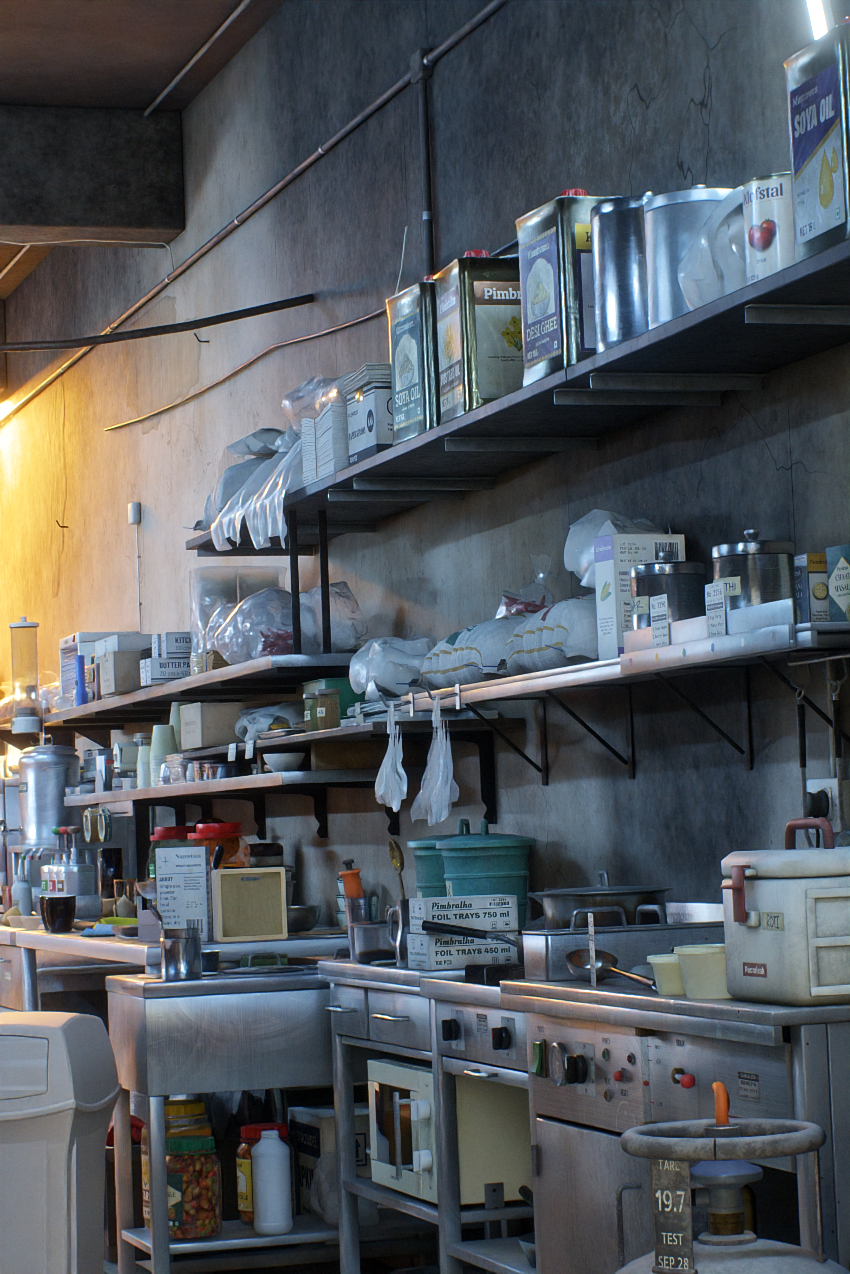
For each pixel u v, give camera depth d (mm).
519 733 6411
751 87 5203
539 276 5418
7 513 12427
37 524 11779
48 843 9430
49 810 9447
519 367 5865
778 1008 3756
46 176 9157
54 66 8699
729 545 4750
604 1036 4365
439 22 6849
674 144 5537
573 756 6099
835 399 4905
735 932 3916
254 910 6934
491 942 5756
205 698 8596
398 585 7225
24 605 12085
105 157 9220
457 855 6008
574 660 5349
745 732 5263
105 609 10551
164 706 8649
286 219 8148
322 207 7805
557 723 6186
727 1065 3938
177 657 8063
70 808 9478
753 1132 3509
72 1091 6121
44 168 9157
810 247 4353
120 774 9244
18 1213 6143
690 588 5071
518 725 6364
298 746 7228
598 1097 4393
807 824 3885
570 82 6049
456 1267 5648
